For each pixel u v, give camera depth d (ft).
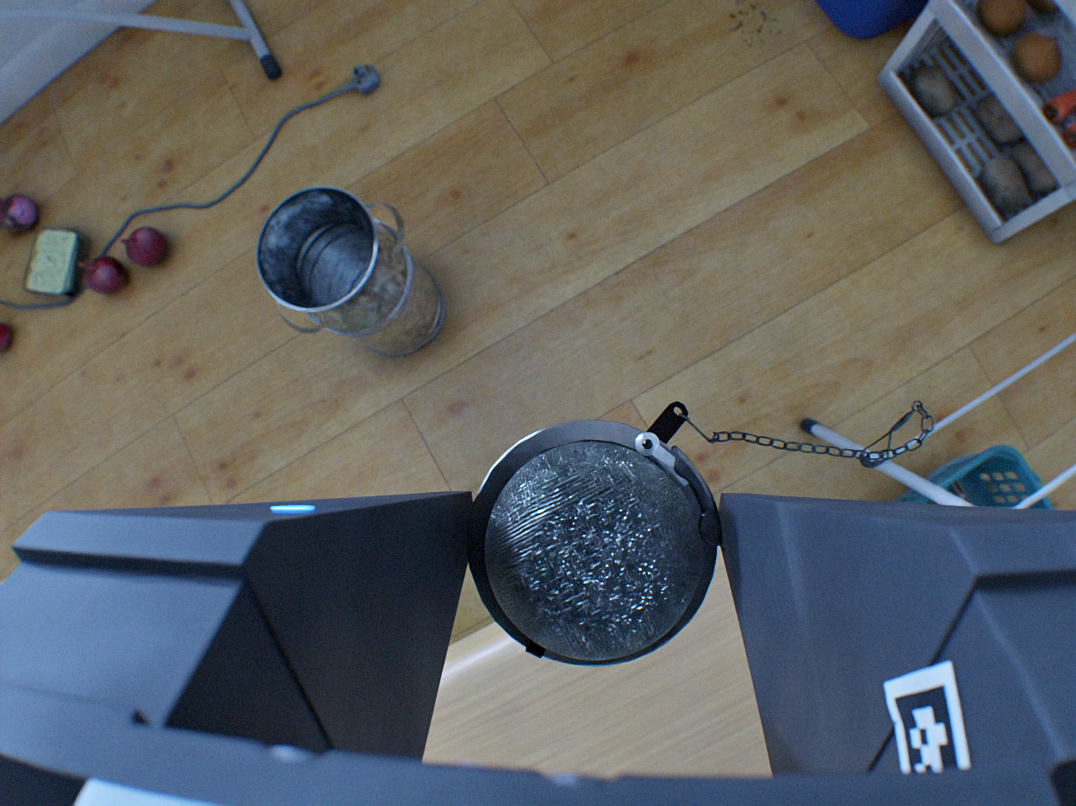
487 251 3.259
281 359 3.364
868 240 2.996
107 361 3.524
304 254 2.714
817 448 2.946
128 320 3.527
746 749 0.608
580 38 3.297
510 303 3.217
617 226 3.176
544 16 3.339
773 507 0.305
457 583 0.406
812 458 2.945
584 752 0.630
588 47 3.286
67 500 3.485
